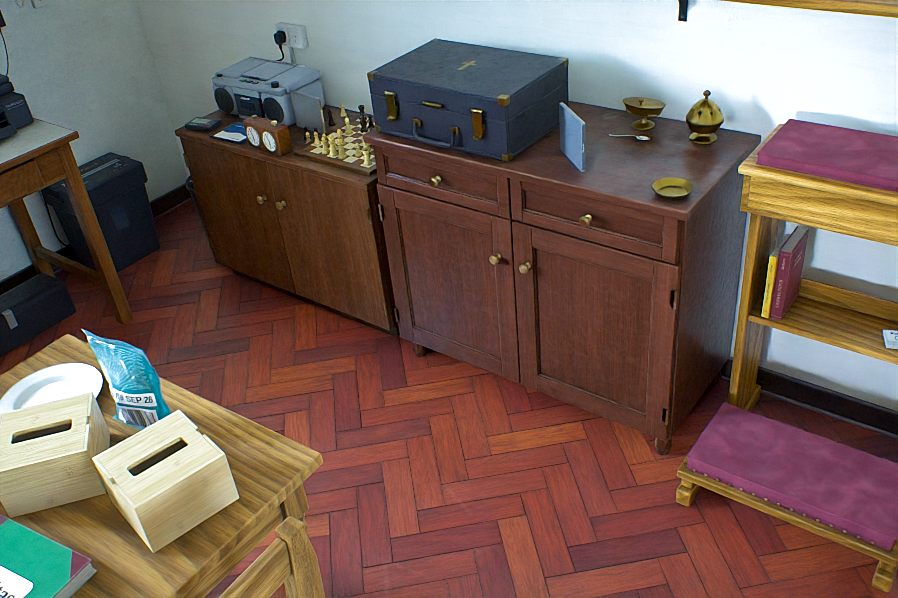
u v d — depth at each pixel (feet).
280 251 9.865
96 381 5.381
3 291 10.989
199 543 4.302
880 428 7.792
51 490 4.537
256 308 10.377
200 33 10.902
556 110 7.456
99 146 11.540
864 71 6.373
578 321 7.452
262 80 9.811
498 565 6.979
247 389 9.123
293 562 3.801
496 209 7.326
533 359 8.012
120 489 4.207
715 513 7.216
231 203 9.975
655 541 7.035
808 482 6.689
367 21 9.092
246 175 9.504
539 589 6.758
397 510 7.555
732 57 6.919
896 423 7.667
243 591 3.553
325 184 8.739
